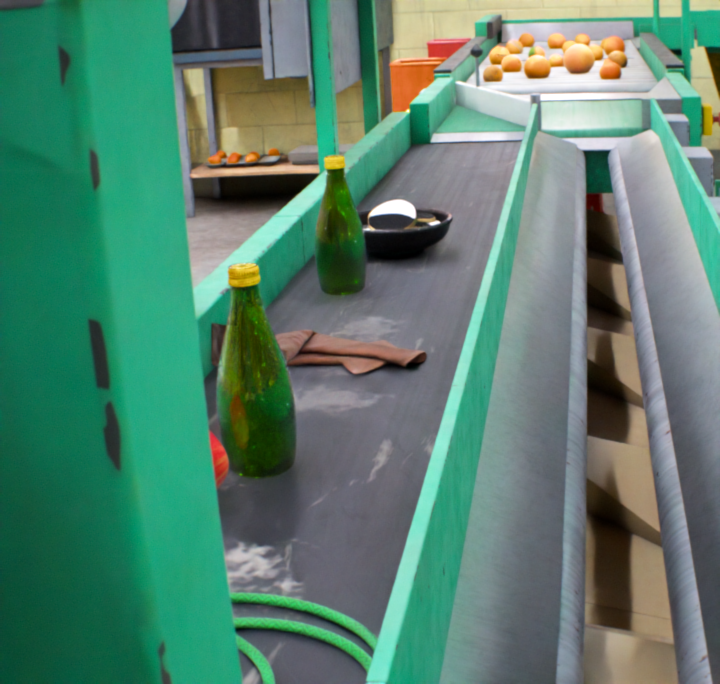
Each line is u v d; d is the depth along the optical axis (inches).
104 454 6.59
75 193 6.16
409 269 70.84
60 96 6.01
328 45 90.15
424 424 46.90
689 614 42.00
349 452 44.48
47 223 6.22
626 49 199.23
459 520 39.69
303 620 32.86
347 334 58.84
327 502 40.33
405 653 27.40
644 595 56.24
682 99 117.35
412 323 60.16
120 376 6.54
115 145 6.45
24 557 6.86
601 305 100.00
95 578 6.85
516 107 123.81
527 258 74.86
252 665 30.66
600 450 64.46
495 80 153.77
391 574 35.29
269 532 38.27
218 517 8.26
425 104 119.35
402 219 73.00
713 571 42.79
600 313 99.17
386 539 37.52
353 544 37.27
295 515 39.44
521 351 60.68
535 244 78.83
